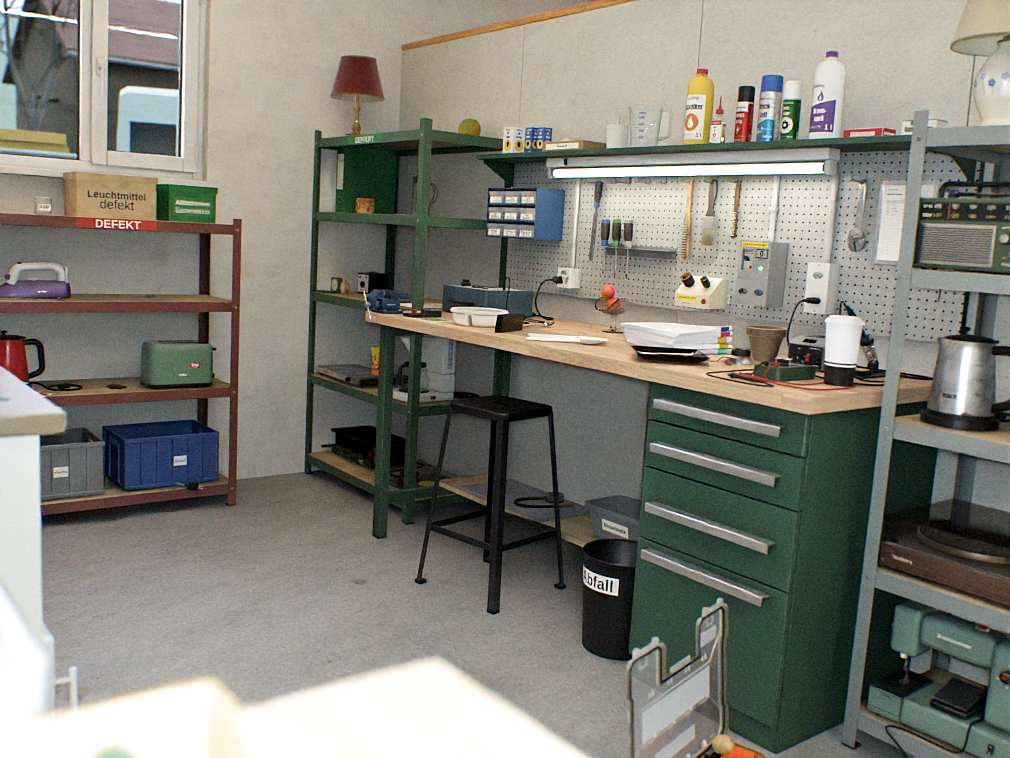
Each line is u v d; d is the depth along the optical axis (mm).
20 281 3557
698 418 2420
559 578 3397
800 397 2171
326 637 2862
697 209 3245
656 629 2609
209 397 3997
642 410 3556
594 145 3483
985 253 2098
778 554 2283
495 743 645
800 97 2774
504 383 4077
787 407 2199
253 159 4373
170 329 4253
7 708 756
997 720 2156
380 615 3051
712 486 2443
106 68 3950
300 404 4701
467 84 4334
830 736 2439
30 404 1570
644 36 3470
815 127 2719
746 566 2359
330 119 4576
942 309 2583
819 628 2371
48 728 524
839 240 2823
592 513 3322
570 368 3862
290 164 4486
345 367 4622
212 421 4436
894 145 2545
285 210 4505
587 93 3718
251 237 4422
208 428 4153
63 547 3484
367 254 4807
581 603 3252
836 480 2318
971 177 2489
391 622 3001
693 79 3076
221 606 3043
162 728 565
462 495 3833
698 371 2485
